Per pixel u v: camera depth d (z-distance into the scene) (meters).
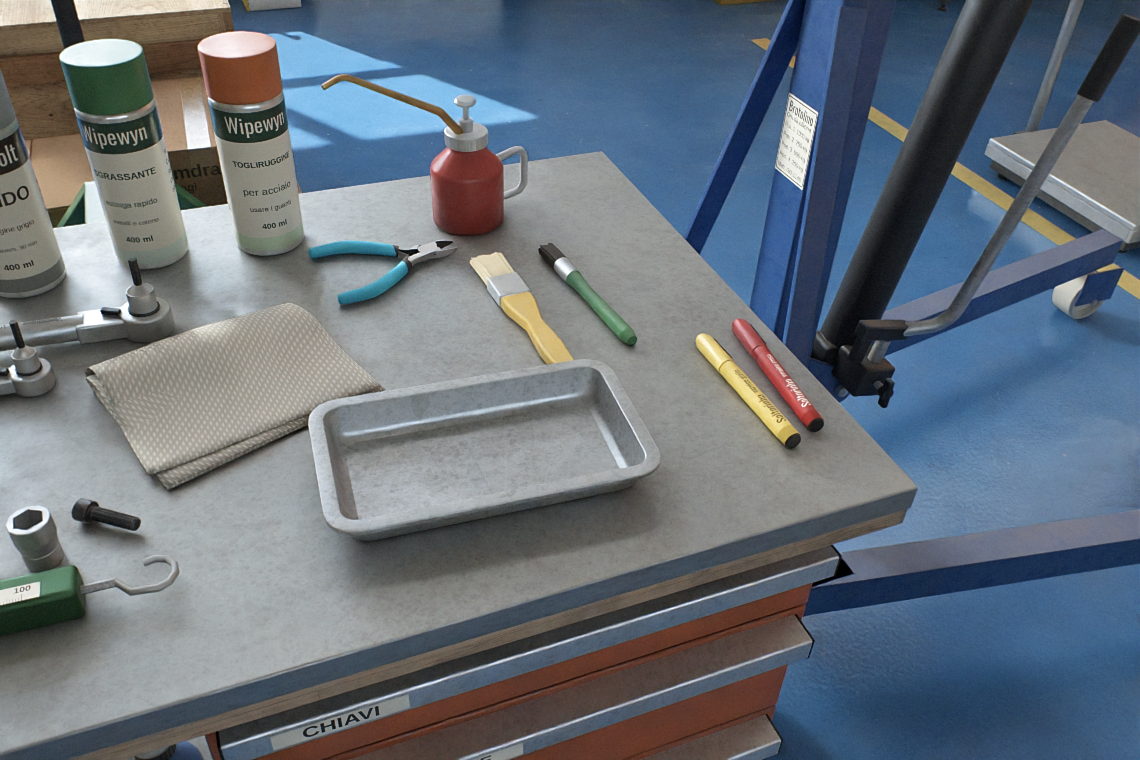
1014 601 1.797
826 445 0.763
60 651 0.588
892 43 4.176
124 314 0.825
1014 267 2.304
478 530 0.678
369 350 0.836
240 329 0.811
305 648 0.597
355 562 0.652
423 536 0.672
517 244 0.985
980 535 1.618
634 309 0.901
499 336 0.860
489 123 3.370
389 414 0.746
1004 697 1.634
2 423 0.746
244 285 0.908
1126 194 2.863
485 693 0.749
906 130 3.459
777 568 0.756
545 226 1.016
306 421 0.756
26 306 0.868
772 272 1.427
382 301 0.896
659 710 0.868
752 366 0.840
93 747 0.560
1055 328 2.509
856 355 1.491
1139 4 4.761
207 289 0.900
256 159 0.885
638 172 3.118
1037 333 2.488
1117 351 2.439
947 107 1.338
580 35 4.104
